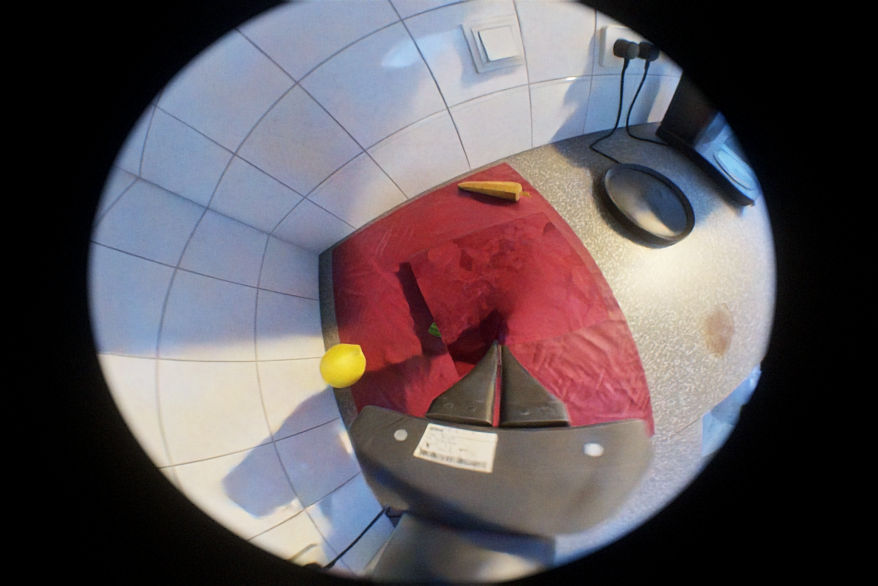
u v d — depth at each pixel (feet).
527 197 0.837
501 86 0.497
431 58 0.351
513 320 0.473
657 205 0.471
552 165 0.822
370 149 0.743
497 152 0.922
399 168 0.913
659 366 0.371
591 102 0.511
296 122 0.466
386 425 0.212
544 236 0.655
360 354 0.854
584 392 0.497
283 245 1.113
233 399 0.436
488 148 0.885
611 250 0.600
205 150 0.327
